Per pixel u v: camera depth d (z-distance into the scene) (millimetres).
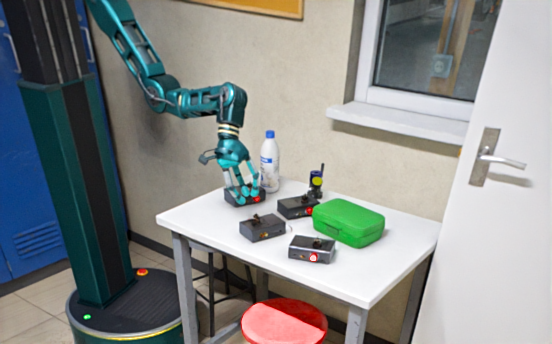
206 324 2476
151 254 2991
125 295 2203
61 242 2671
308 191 1845
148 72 1508
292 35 1887
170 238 2880
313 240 1505
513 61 1280
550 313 1528
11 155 2321
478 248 1546
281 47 1933
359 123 1815
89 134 1831
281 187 1918
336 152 1999
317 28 1822
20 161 2360
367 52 1834
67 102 1711
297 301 1830
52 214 2574
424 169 1829
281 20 1886
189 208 1749
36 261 2602
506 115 1340
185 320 1951
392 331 2263
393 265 1488
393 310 2203
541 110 1296
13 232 2455
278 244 1570
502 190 1431
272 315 1758
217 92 1412
